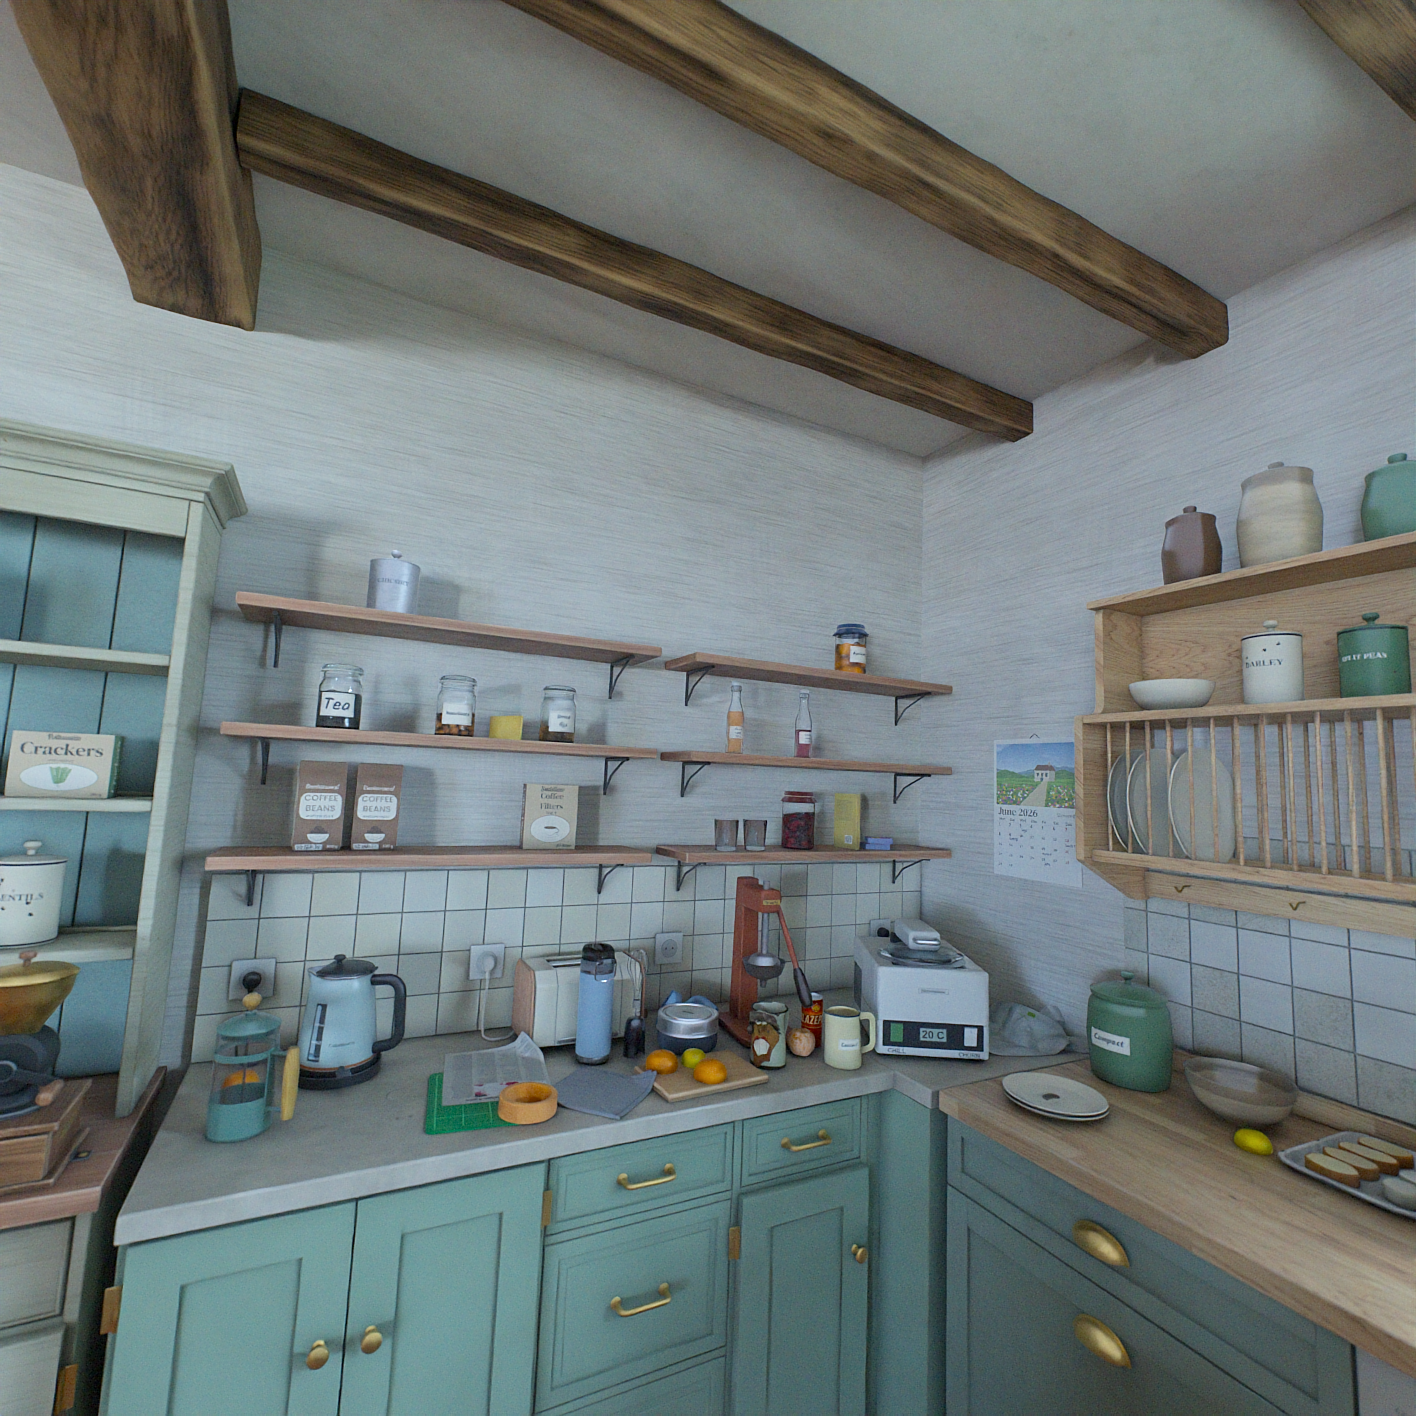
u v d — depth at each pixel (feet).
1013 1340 4.527
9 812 4.732
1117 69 4.071
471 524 6.336
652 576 7.101
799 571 7.922
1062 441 7.164
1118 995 5.362
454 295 6.255
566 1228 4.429
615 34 3.627
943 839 8.092
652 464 7.196
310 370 5.842
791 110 3.993
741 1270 4.858
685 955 6.864
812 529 8.049
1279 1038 5.108
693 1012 5.815
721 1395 4.804
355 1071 4.886
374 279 6.093
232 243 4.715
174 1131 4.150
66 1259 3.614
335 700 5.170
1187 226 5.163
